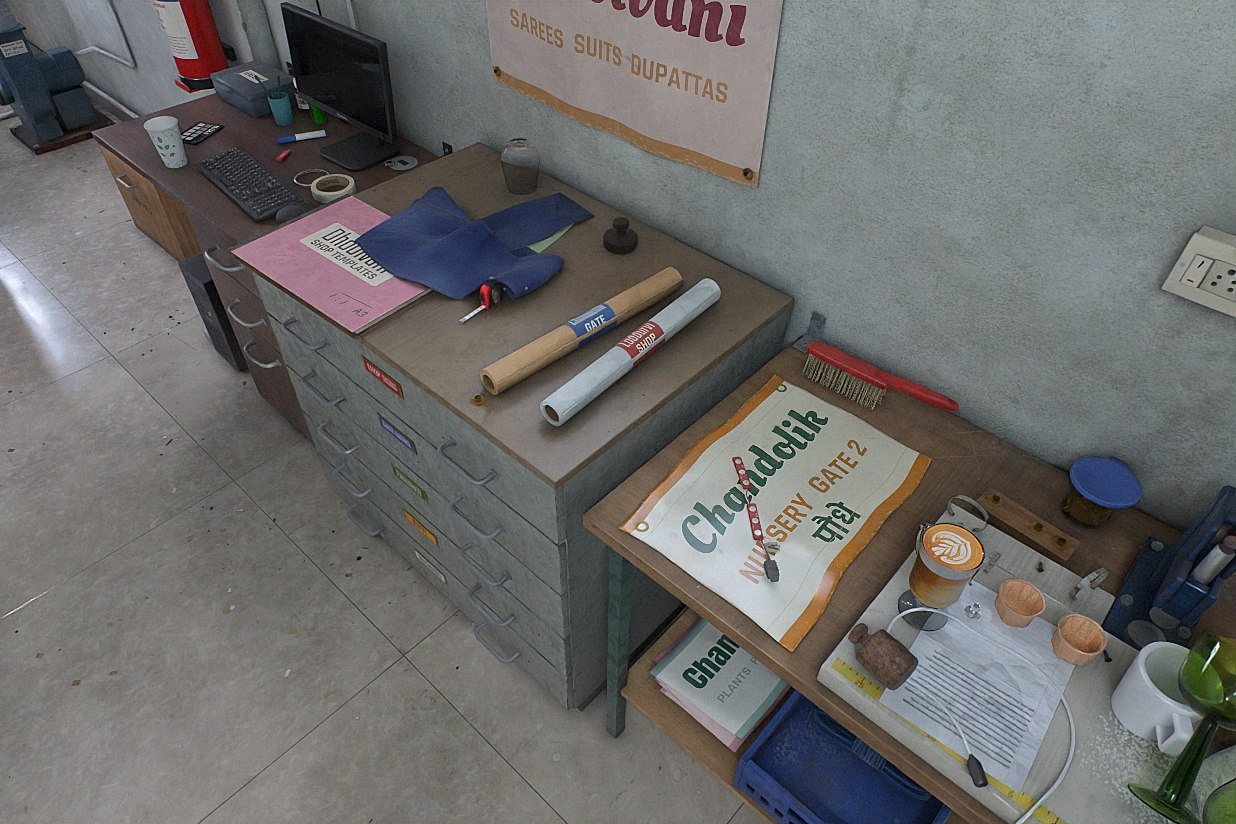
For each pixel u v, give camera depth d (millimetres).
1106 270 1146
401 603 2029
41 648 1921
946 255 1304
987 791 938
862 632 1037
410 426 1520
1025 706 1009
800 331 1606
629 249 1633
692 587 1167
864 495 1296
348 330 1443
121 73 3597
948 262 1308
